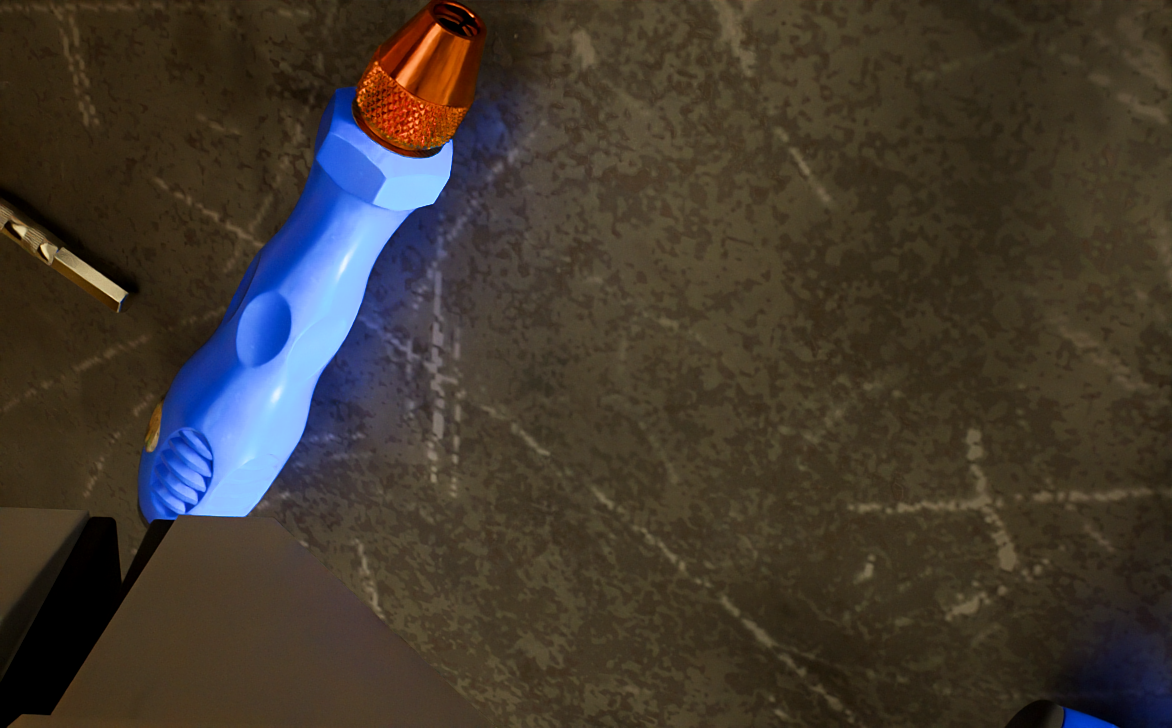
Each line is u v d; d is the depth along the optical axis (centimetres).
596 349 19.7
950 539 18.8
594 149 18.4
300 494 23.3
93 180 22.2
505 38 18.2
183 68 20.5
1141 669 18.5
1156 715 18.7
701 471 19.9
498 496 21.6
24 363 24.7
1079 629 18.6
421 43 17.0
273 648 8.9
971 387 17.7
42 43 21.4
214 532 10.6
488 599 22.6
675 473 20.1
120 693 8.3
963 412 17.9
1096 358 16.9
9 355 24.8
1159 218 15.9
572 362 20.0
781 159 17.4
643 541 20.9
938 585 19.2
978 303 17.2
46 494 26.1
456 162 19.3
